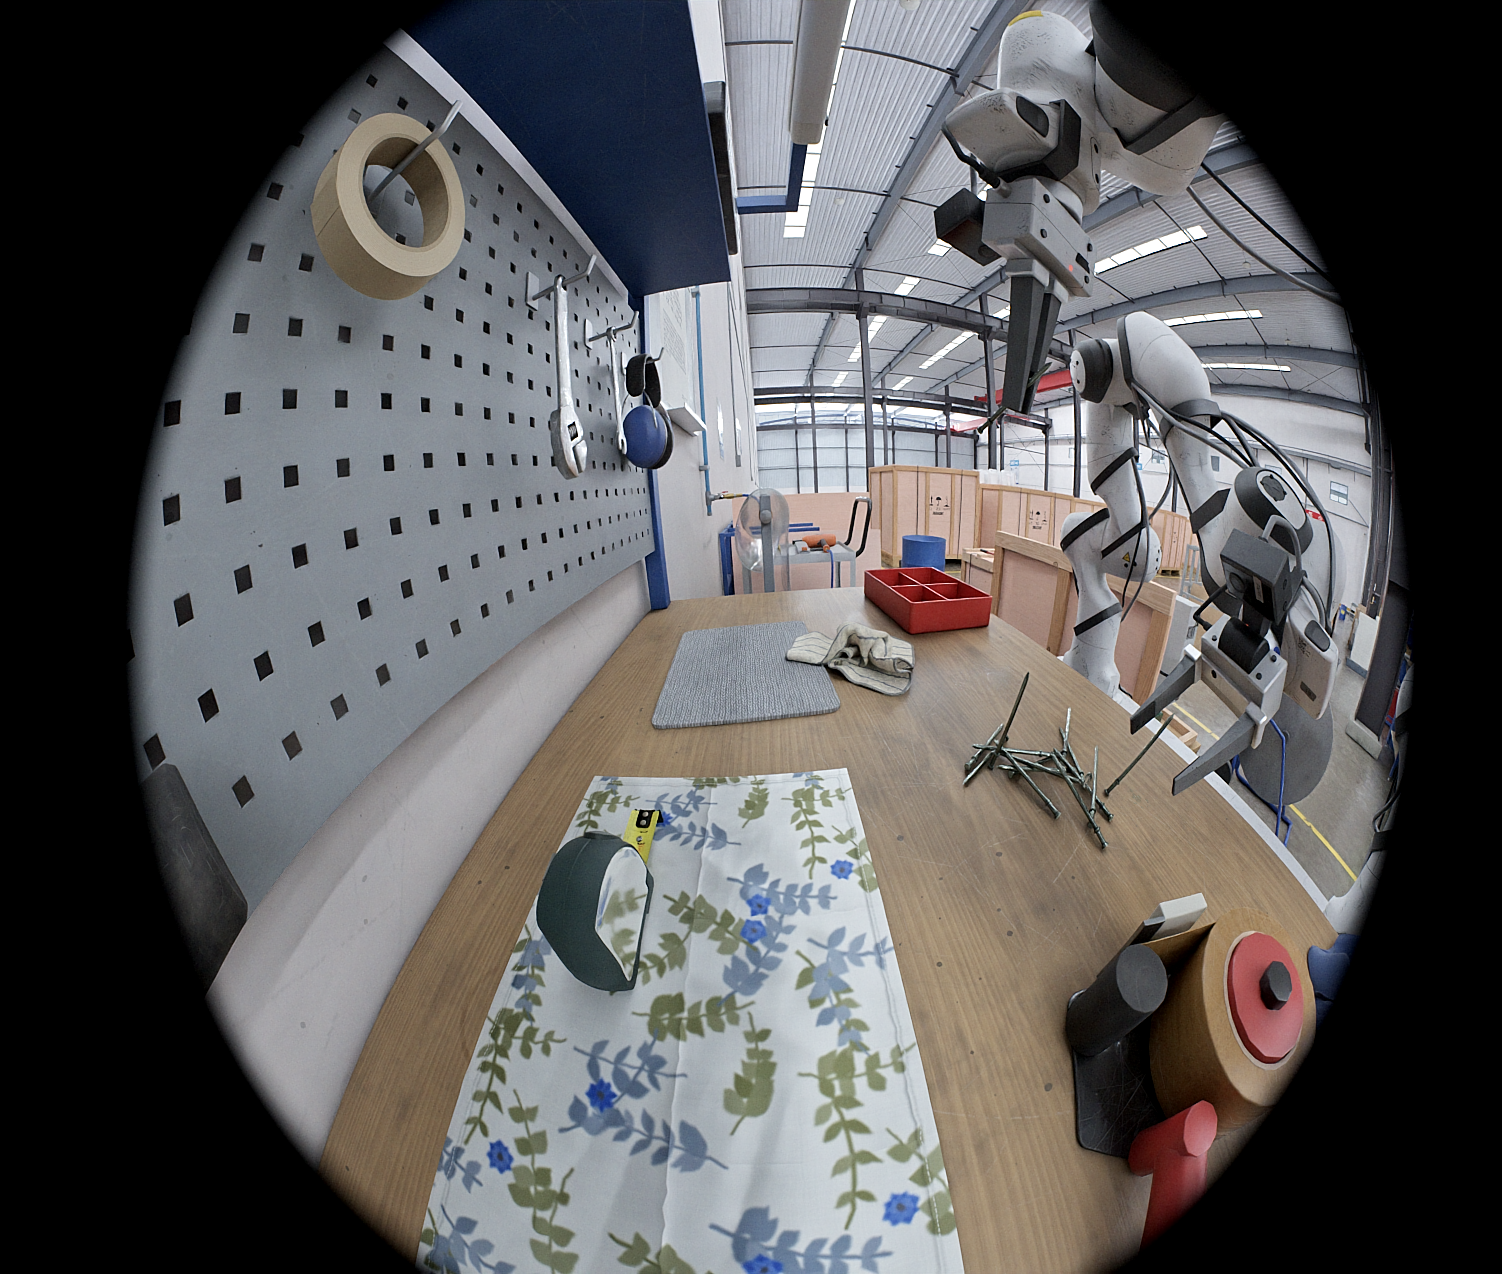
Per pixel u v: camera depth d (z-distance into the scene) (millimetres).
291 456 55
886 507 4967
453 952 135
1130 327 244
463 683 211
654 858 233
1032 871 184
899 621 606
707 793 294
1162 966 61
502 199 148
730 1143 80
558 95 94
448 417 177
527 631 303
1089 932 130
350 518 105
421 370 138
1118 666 905
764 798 286
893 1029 123
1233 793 263
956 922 170
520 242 198
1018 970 131
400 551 149
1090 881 159
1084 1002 85
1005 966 136
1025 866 189
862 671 466
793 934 181
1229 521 154
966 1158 56
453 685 200
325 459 79
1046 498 4487
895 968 153
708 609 764
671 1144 77
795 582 2532
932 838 231
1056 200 95
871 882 207
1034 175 94
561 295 245
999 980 130
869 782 293
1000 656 475
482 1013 109
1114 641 547
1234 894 77
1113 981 72
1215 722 1088
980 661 468
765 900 203
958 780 278
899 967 154
